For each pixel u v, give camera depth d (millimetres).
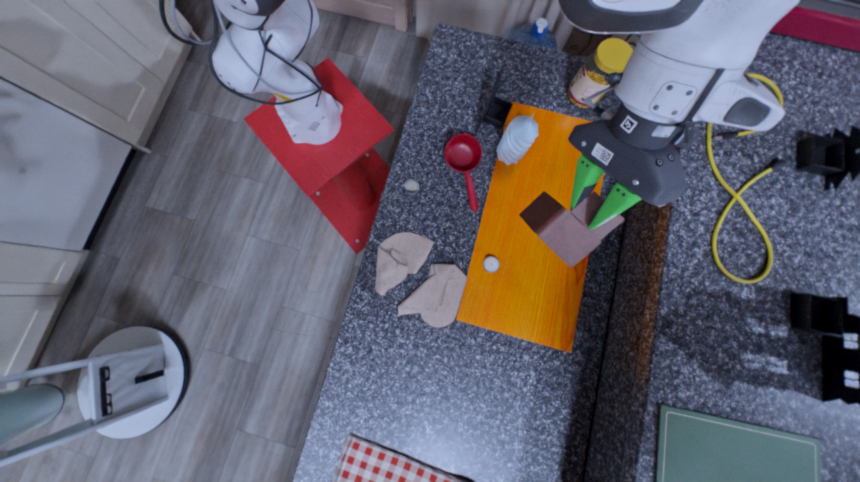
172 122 1851
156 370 1492
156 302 1659
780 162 603
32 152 1315
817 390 539
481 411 717
